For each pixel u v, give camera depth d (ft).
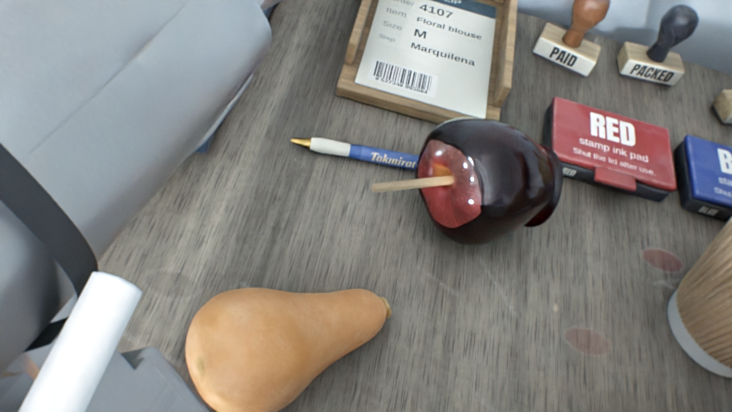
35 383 0.223
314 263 1.377
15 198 0.221
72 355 0.226
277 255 1.370
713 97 1.999
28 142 0.242
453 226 1.378
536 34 2.002
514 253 1.499
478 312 1.389
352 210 1.477
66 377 0.222
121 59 0.270
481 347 1.342
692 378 1.401
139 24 0.279
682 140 1.852
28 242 0.247
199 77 0.305
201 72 0.306
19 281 0.247
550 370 1.343
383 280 1.387
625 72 1.942
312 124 1.603
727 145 1.879
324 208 1.465
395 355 1.293
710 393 1.389
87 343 0.229
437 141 1.353
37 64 0.243
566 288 1.472
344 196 1.495
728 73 2.173
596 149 1.655
